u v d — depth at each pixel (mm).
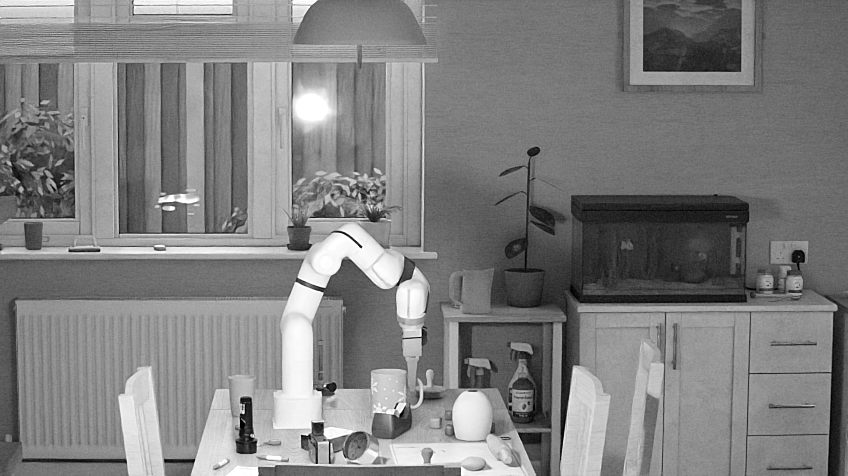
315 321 7561
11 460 2688
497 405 5617
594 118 7659
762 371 7363
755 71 7644
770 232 7741
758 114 7688
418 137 7805
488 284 7386
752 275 7756
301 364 5294
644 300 7372
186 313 7536
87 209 7792
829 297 7683
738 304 7347
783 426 7390
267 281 7668
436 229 7677
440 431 5268
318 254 5273
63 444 7567
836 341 7593
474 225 7682
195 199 7819
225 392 5783
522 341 7741
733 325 7338
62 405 7549
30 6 7401
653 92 7659
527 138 7655
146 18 7723
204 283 7657
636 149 7680
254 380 5454
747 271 7754
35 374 7531
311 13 5267
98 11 7691
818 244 7756
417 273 5377
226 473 4772
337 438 5007
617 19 7622
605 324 7315
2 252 7588
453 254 7691
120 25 7428
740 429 7383
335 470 4098
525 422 7465
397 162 7830
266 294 7673
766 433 7389
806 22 7658
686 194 7709
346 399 5693
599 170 7682
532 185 7676
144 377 5143
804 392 7379
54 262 7620
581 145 7668
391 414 5165
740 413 7376
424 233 7677
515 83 7630
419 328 5364
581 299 7361
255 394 5757
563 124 7656
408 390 5833
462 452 5008
